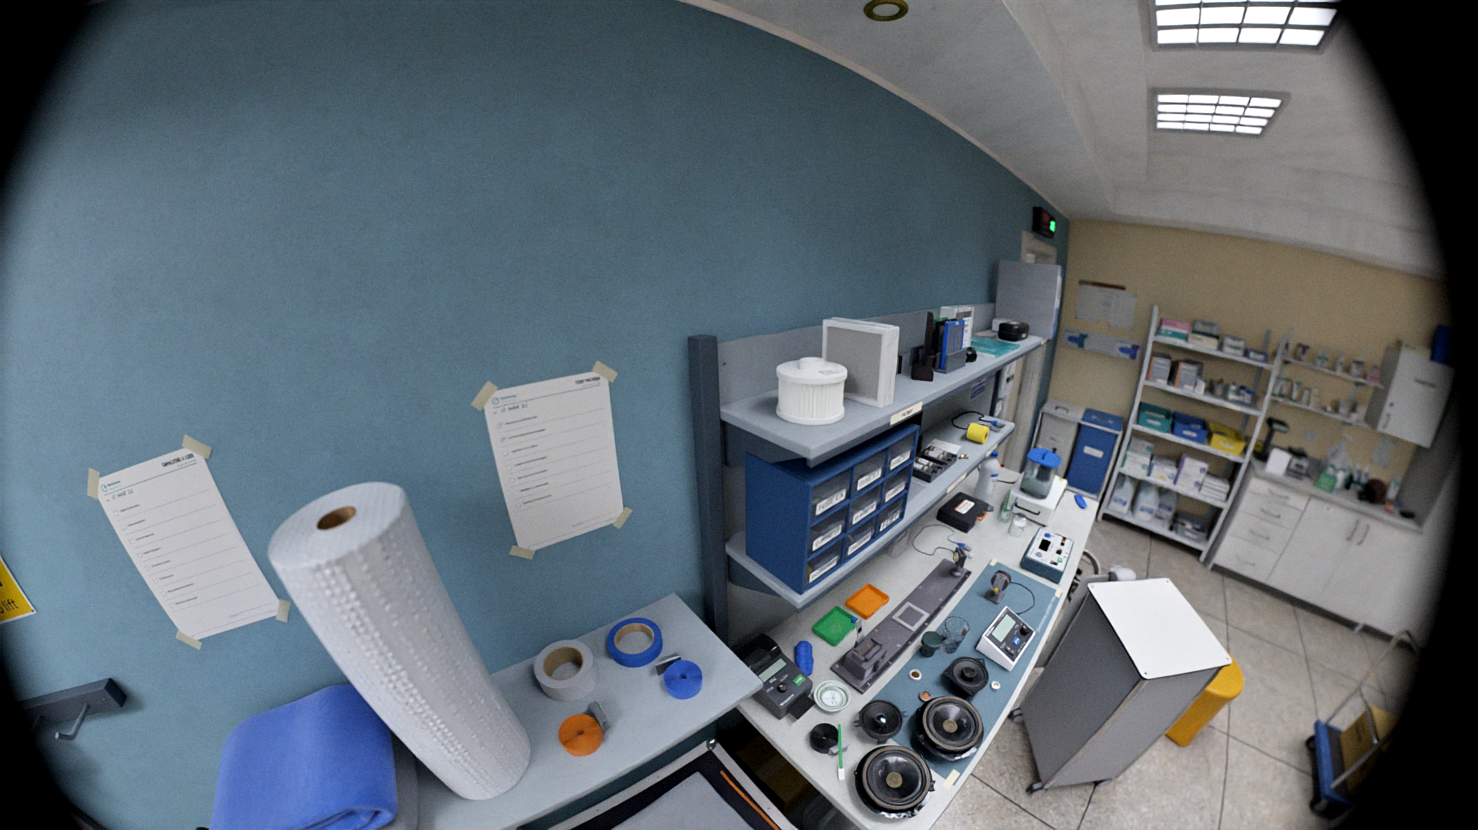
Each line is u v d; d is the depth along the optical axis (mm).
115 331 219
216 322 315
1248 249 1513
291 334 385
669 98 601
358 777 337
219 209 281
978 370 988
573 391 659
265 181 309
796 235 854
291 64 274
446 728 388
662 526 850
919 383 890
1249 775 639
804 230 864
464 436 570
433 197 453
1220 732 889
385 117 377
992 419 1477
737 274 791
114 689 212
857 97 852
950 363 956
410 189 431
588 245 607
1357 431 985
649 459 787
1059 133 1007
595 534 757
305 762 326
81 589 195
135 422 256
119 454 242
